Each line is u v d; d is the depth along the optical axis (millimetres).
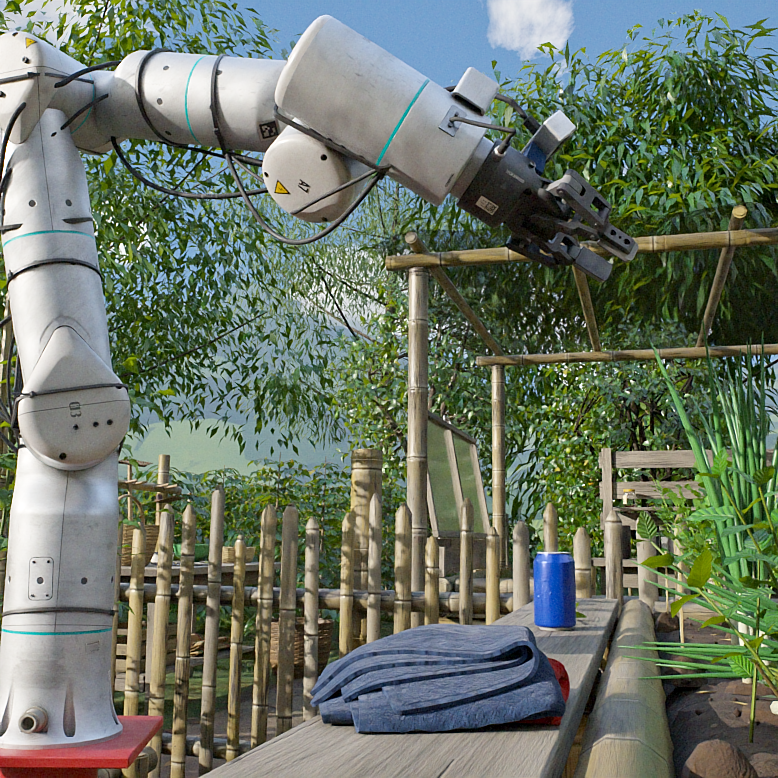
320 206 900
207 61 1000
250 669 6091
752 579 772
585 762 609
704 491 1801
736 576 1047
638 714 735
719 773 604
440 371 12427
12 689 970
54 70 994
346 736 626
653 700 854
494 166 824
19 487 1036
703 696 1039
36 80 978
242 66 983
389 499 10290
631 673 967
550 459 7035
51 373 956
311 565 2575
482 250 3876
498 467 5983
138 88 1009
